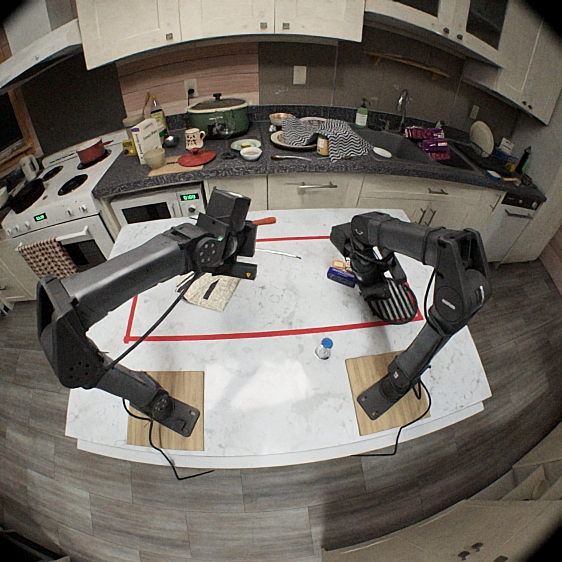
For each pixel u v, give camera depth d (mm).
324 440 531
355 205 1216
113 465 972
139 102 1120
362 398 580
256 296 784
